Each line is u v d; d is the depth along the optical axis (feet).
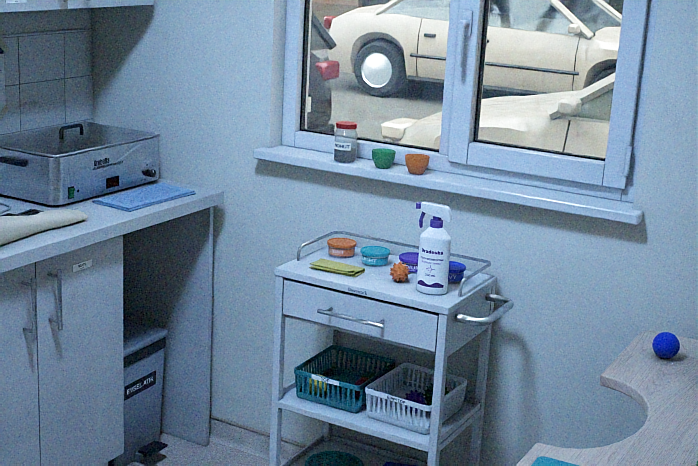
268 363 11.829
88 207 10.512
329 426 11.390
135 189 11.299
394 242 10.565
